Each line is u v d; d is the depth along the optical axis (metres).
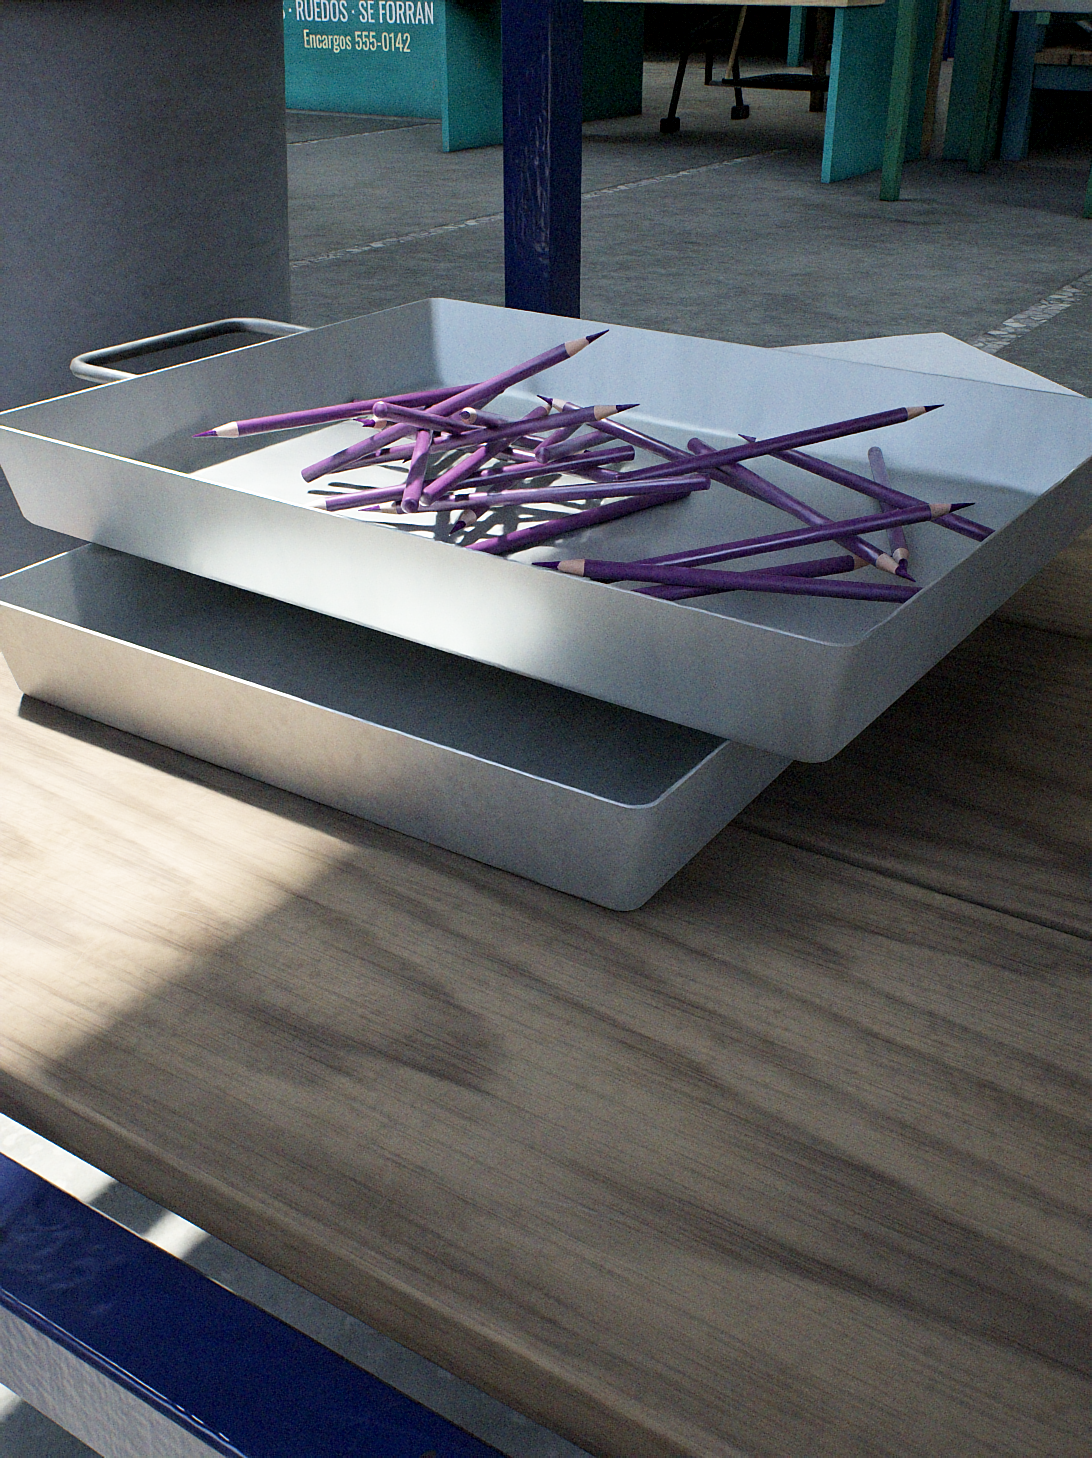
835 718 0.329
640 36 4.176
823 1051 0.305
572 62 0.712
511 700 0.445
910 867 0.366
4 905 0.351
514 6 0.697
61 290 0.649
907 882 0.365
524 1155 0.278
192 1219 0.284
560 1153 0.279
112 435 0.506
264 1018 0.314
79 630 0.409
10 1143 0.587
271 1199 0.269
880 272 2.173
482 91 3.506
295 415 0.489
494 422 0.487
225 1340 0.263
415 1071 0.299
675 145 3.583
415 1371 0.493
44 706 0.443
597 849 0.337
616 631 0.350
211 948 0.336
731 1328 0.244
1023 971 0.329
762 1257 0.257
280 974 0.328
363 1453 0.243
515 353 0.612
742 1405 0.231
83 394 0.495
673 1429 0.228
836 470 0.483
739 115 4.113
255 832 0.380
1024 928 0.343
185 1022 0.313
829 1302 0.248
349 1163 0.277
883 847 0.374
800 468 0.531
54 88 0.610
